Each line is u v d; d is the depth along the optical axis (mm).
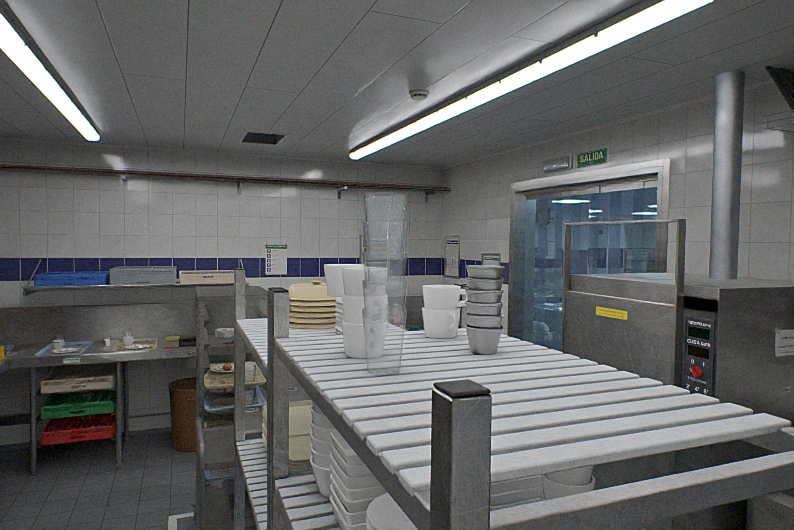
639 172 3455
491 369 884
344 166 5644
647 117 3410
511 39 2206
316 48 2338
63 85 2962
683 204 3167
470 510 396
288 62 2528
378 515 767
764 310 2168
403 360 957
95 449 4659
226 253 5245
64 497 3797
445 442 395
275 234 5410
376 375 841
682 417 652
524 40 2215
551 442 572
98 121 3878
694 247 3101
